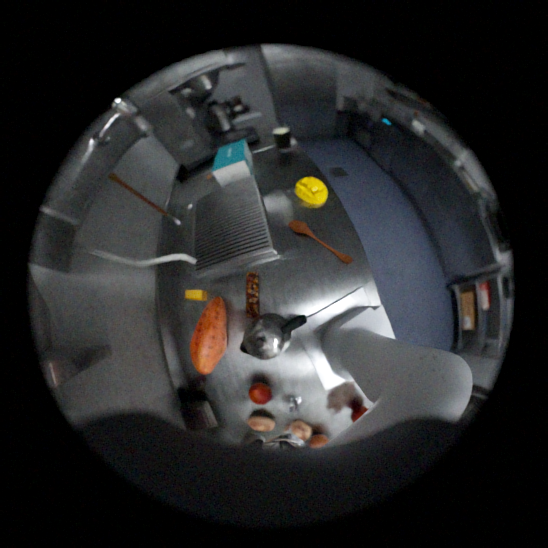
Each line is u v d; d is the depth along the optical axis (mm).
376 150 1026
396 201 1099
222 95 621
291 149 416
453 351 638
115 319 209
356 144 1325
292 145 420
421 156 440
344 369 201
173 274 428
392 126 468
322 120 1033
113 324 199
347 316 249
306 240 346
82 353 54
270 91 648
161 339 333
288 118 1040
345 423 244
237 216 360
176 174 477
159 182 389
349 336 204
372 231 1139
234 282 370
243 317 351
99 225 164
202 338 275
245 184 377
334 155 1363
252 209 353
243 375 328
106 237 194
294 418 280
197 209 405
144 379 231
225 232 363
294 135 1356
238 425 304
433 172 427
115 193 194
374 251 1113
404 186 1001
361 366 124
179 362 364
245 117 598
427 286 915
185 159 449
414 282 968
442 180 374
